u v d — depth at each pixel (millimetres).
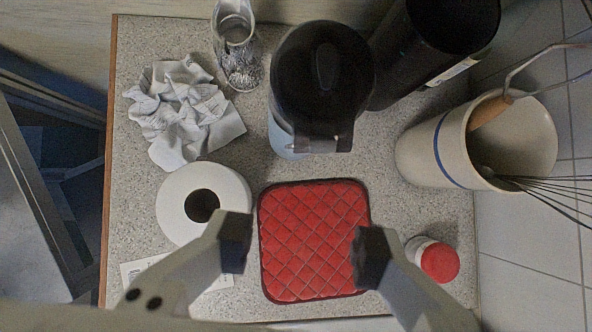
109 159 389
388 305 88
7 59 559
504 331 394
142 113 395
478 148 394
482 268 435
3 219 405
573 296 305
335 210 411
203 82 398
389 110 445
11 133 444
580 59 299
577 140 302
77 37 476
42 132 1205
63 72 625
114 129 393
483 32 268
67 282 413
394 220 432
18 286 402
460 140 281
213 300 392
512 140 340
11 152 425
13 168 415
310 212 406
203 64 414
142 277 68
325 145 186
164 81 386
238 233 87
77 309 53
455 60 256
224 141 408
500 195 401
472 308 459
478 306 439
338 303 413
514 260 378
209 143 404
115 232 383
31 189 431
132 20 406
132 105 383
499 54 404
